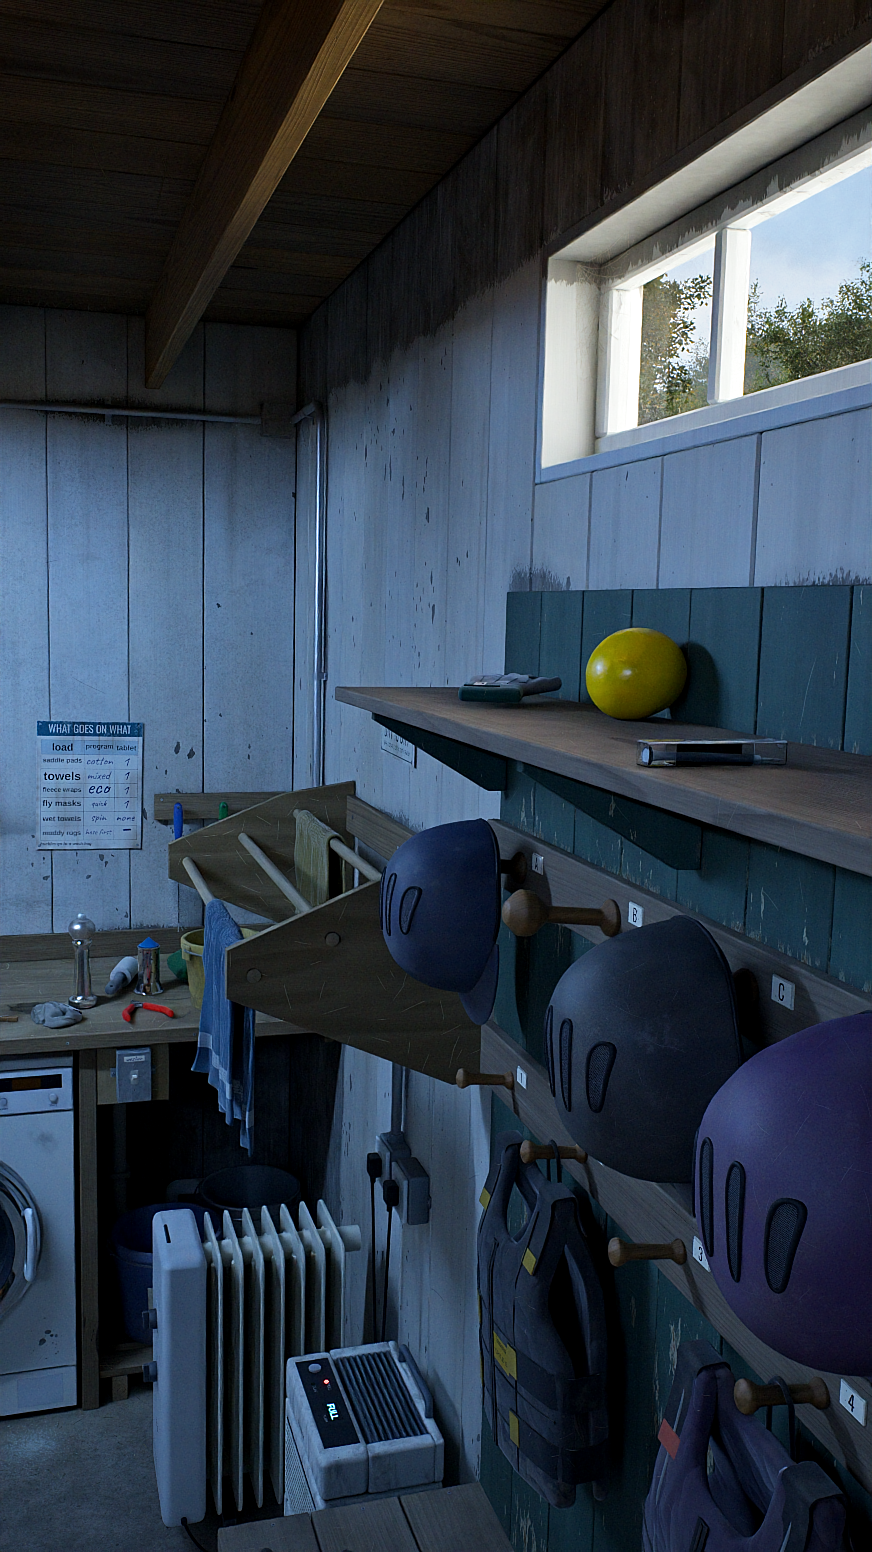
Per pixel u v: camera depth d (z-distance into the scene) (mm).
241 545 3476
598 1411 1480
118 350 3325
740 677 1265
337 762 3064
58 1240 2925
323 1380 2284
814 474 1173
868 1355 850
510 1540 1931
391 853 2519
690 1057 1109
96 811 3447
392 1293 2644
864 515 1103
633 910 1451
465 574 2131
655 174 1460
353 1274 2974
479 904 1682
